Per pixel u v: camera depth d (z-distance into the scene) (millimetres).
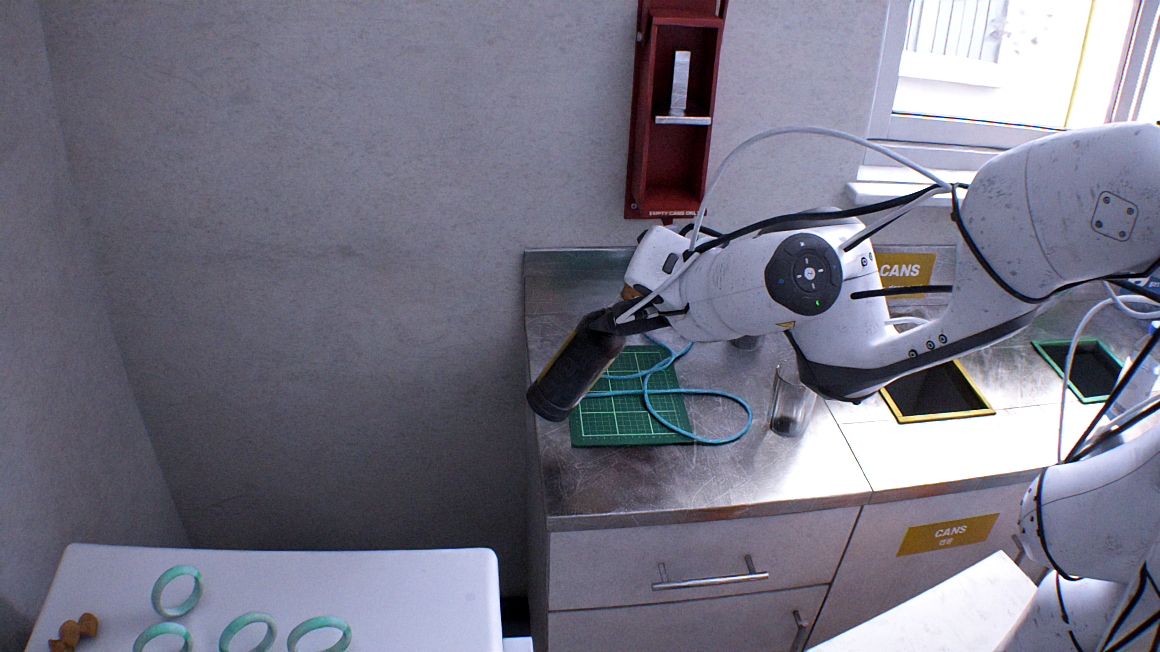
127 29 1023
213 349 1357
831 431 1140
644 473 1059
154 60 1058
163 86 1083
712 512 1015
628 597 1117
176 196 1187
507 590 1812
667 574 1096
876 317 693
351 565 903
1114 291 1502
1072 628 654
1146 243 425
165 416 1429
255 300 1312
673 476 1056
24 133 974
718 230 1337
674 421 1147
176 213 1203
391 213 1254
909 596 1226
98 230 1197
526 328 1344
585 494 1023
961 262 554
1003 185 502
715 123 1228
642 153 1166
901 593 1216
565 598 1102
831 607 1205
